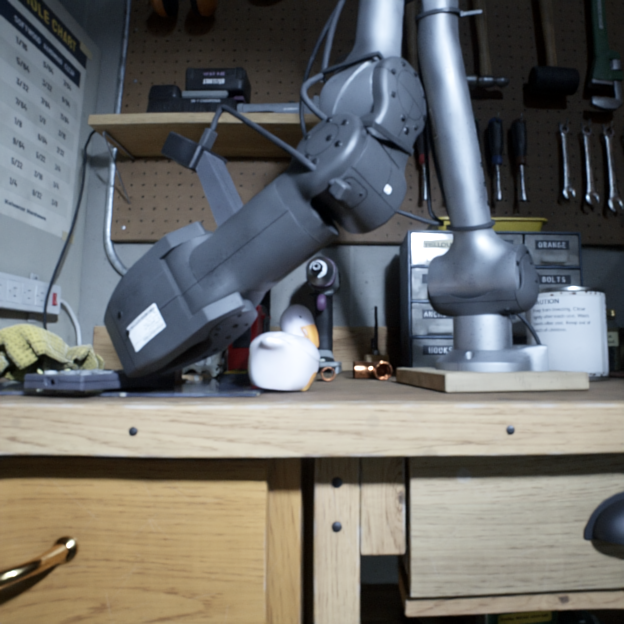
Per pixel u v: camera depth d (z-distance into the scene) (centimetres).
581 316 65.2
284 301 102.6
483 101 106.3
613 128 106.8
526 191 104.4
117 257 100.8
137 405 36.2
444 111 51.1
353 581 40.0
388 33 40.5
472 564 39.5
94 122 86.3
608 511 39.6
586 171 105.4
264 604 38.8
